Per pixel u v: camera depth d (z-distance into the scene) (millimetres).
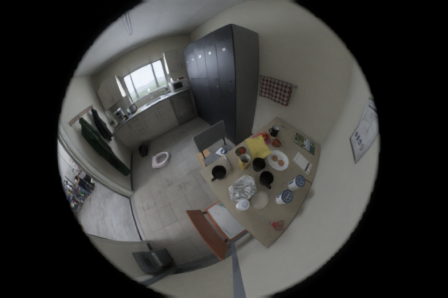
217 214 674
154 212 983
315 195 312
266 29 394
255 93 1208
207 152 1621
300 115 839
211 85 1273
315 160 575
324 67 244
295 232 213
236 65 751
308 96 621
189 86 2154
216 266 312
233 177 627
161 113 1927
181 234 790
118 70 799
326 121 538
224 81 1011
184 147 1879
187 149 1834
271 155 694
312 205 271
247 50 666
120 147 1404
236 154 737
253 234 343
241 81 930
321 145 671
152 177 1432
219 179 600
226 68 846
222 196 543
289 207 403
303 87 616
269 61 746
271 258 146
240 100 1117
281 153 685
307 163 580
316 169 525
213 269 268
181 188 1291
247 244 458
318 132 691
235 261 271
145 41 696
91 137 436
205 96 1620
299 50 349
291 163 622
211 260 466
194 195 1210
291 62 538
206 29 884
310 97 605
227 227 581
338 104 311
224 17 489
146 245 479
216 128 988
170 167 1570
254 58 785
